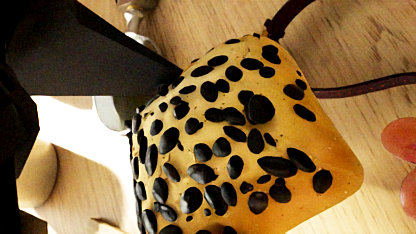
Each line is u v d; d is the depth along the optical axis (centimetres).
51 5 15.4
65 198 44.2
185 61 38.4
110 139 42.0
